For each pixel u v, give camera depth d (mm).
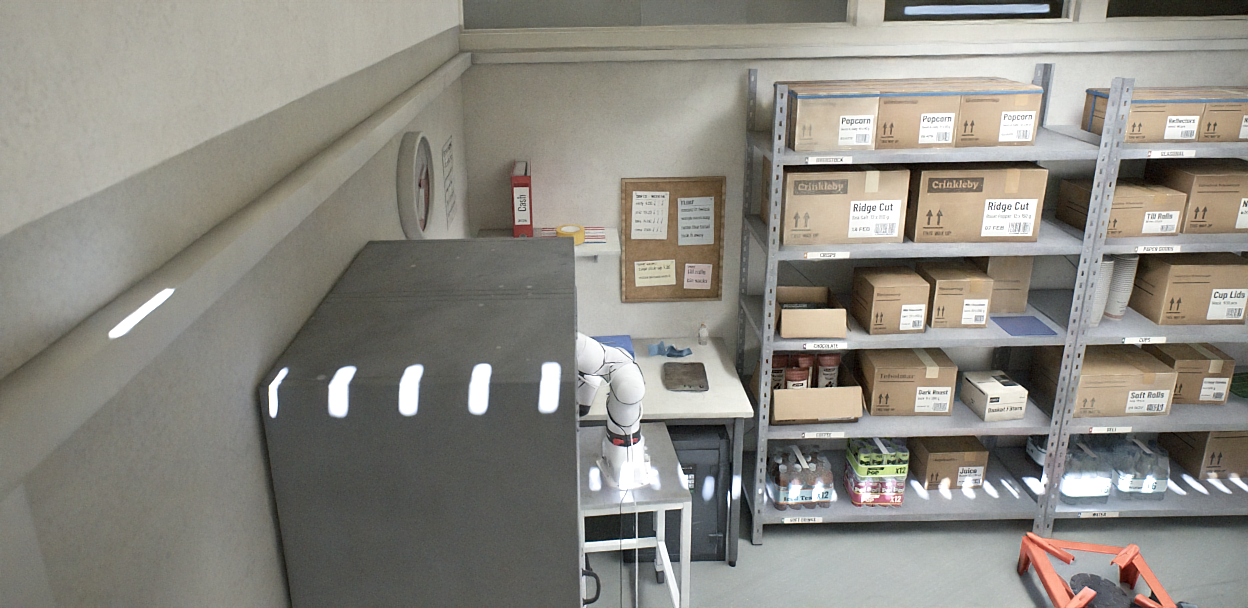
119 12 766
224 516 971
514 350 1141
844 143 2753
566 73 3080
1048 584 2737
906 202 2820
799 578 2988
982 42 3060
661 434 2727
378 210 1756
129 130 780
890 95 2708
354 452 1082
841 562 3065
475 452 1084
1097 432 3030
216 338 959
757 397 3147
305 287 1276
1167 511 3137
